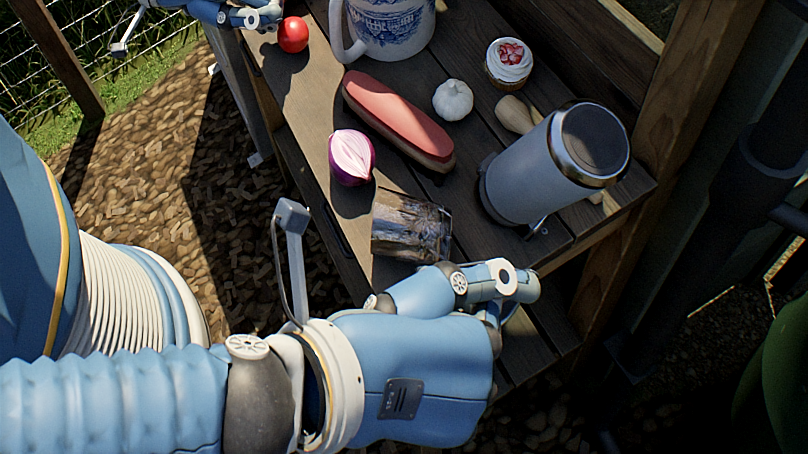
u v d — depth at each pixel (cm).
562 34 88.1
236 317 171.6
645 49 73.2
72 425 37.8
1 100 240.3
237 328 169.7
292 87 105.3
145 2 106.3
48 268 114.7
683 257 78.8
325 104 101.4
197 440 40.5
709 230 71.9
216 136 207.8
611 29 77.6
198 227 190.7
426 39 100.7
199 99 218.9
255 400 43.0
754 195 62.8
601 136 61.4
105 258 142.9
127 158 213.5
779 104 56.6
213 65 225.5
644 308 108.6
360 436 51.3
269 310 170.0
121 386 40.5
